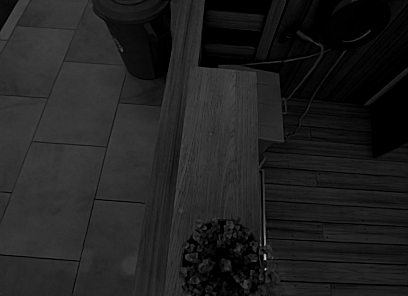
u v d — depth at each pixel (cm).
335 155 205.4
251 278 31.2
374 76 189.3
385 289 166.3
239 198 51.4
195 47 105.7
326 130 214.6
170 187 80.7
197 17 113.4
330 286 165.4
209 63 236.8
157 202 78.5
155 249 72.9
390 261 173.9
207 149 55.4
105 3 157.9
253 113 59.9
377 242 178.8
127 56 195.9
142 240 73.7
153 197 79.1
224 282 32.6
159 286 69.1
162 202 78.6
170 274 44.9
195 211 49.8
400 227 184.2
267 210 183.6
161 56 202.6
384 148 193.1
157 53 196.3
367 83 197.9
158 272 70.5
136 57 193.9
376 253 175.6
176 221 48.8
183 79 98.5
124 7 157.3
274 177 194.3
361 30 129.0
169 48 203.2
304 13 142.1
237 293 30.9
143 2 160.2
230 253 34.2
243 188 52.3
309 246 175.0
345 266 170.9
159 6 162.4
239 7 272.4
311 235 178.2
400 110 184.4
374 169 202.4
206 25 158.6
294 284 164.5
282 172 196.4
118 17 156.9
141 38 173.7
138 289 68.4
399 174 202.0
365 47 162.7
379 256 174.9
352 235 179.8
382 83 196.5
